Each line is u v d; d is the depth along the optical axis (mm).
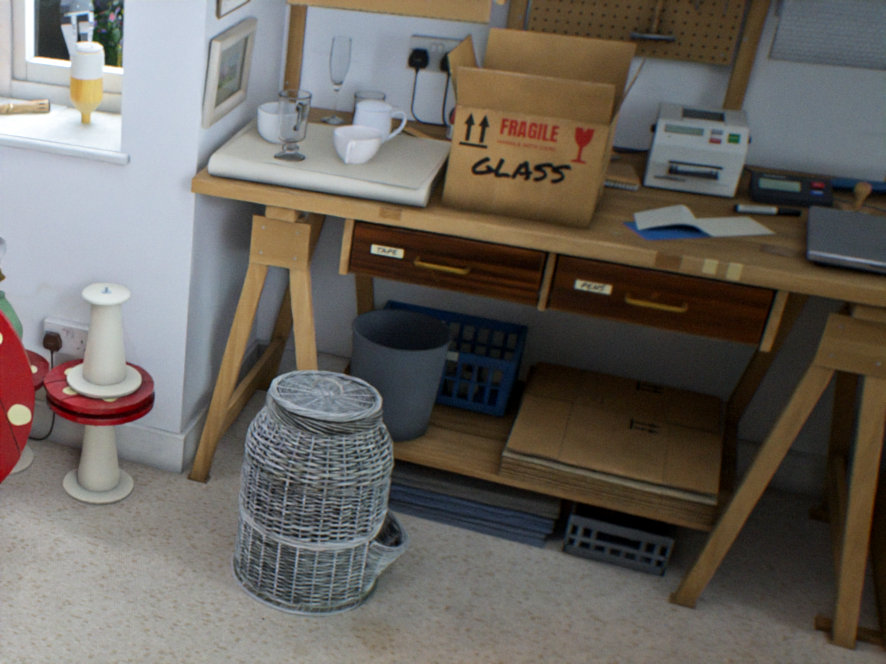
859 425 2621
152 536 3202
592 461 2980
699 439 3075
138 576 3055
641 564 3066
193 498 3355
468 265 2777
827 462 3256
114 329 3140
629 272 2636
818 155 3039
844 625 2820
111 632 2871
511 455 3034
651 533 3025
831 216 2690
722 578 3065
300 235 2973
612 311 2687
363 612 2941
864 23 2587
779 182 2862
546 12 3131
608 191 2916
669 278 2606
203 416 3536
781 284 2517
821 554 3155
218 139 3161
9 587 3014
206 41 2922
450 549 3162
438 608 2956
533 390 3290
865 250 2524
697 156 2863
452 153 2765
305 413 2740
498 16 3216
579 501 3337
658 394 3283
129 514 3287
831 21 2699
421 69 3321
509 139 2696
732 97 3039
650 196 2889
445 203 2819
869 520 2696
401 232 2813
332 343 3826
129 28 2972
